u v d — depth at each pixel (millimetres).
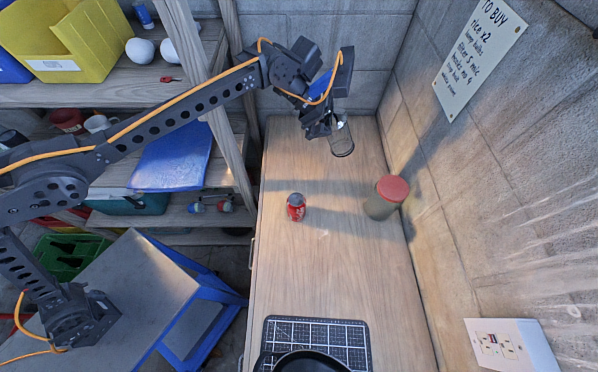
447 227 556
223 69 868
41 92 530
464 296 499
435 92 597
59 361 580
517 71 378
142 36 656
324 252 736
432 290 617
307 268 711
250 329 630
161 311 637
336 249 741
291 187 861
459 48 509
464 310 499
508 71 394
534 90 351
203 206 1283
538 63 345
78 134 967
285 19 719
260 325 634
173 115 361
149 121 345
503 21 401
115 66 582
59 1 581
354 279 695
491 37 425
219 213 1262
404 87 777
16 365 576
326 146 963
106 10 554
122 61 593
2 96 523
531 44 355
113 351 591
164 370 1290
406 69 762
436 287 599
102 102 516
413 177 717
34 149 295
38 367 574
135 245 732
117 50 590
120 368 573
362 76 891
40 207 297
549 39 330
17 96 523
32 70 514
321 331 624
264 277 698
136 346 596
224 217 1249
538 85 345
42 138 960
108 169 880
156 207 1175
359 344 609
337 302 663
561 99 316
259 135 1121
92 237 1451
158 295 658
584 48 290
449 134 549
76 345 545
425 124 650
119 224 1229
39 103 518
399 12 706
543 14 338
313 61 476
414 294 673
